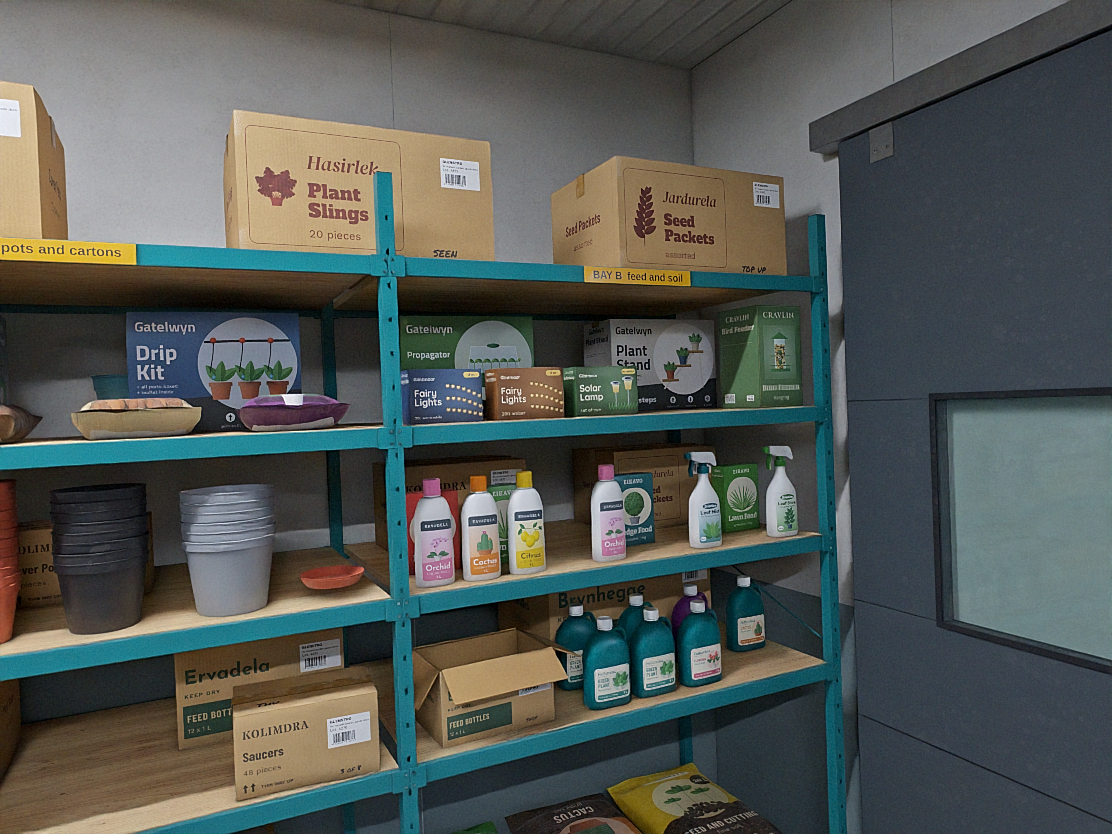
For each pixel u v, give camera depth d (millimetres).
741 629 2383
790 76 2564
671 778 2650
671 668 2080
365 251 1773
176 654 1835
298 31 2396
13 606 1482
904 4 2160
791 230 2589
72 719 2059
